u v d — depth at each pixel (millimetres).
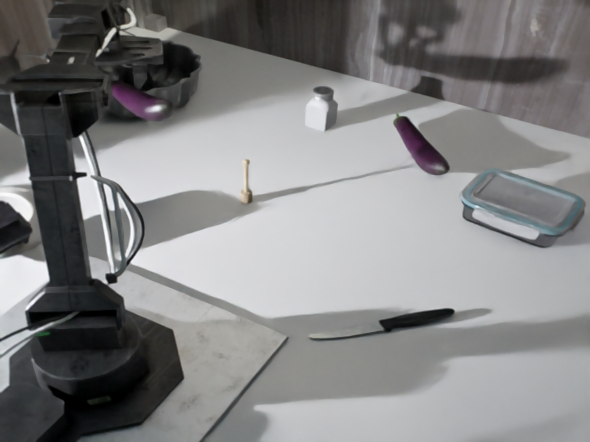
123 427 798
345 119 1359
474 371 891
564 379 887
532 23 1222
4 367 859
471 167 1247
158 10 1625
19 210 1081
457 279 1022
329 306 970
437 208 1151
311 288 996
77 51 775
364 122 1353
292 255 1049
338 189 1182
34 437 732
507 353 917
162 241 1063
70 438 777
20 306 938
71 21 839
